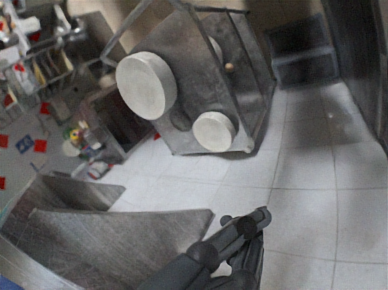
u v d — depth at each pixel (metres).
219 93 0.546
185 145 0.829
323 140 0.519
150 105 0.644
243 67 0.751
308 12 0.744
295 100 0.858
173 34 0.480
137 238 0.307
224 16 0.629
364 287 0.151
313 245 0.284
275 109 0.889
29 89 1.761
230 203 0.522
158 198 0.730
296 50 0.855
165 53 0.543
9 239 0.089
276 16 0.869
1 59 1.362
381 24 0.179
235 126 0.600
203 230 0.470
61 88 2.166
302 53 0.774
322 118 0.614
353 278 0.178
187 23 0.434
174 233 0.384
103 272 0.234
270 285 0.262
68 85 2.194
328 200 0.347
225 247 0.072
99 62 1.551
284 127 0.711
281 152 0.594
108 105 1.351
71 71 1.759
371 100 0.356
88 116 1.241
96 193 0.806
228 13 0.616
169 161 0.989
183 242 0.403
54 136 2.072
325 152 0.474
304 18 0.709
